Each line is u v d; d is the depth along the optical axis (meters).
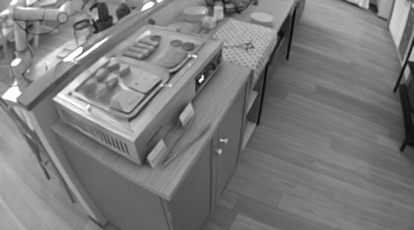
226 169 1.538
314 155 1.989
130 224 1.269
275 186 1.811
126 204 1.062
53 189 1.768
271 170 1.910
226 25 1.571
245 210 1.688
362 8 4.532
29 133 1.220
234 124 1.372
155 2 1.453
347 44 3.314
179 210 0.997
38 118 0.937
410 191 1.632
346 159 1.939
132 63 1.044
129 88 0.959
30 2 2.943
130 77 1.007
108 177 0.957
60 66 1.036
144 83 0.962
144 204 0.939
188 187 1.009
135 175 0.834
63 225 1.563
